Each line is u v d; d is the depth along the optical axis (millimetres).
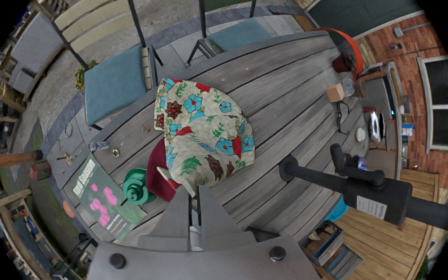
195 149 184
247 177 408
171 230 63
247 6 1108
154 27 915
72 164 273
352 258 774
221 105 357
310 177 322
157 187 305
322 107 471
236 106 369
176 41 986
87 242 627
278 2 1202
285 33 1235
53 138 711
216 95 347
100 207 301
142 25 878
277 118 419
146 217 345
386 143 709
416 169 639
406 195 67
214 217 77
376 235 771
